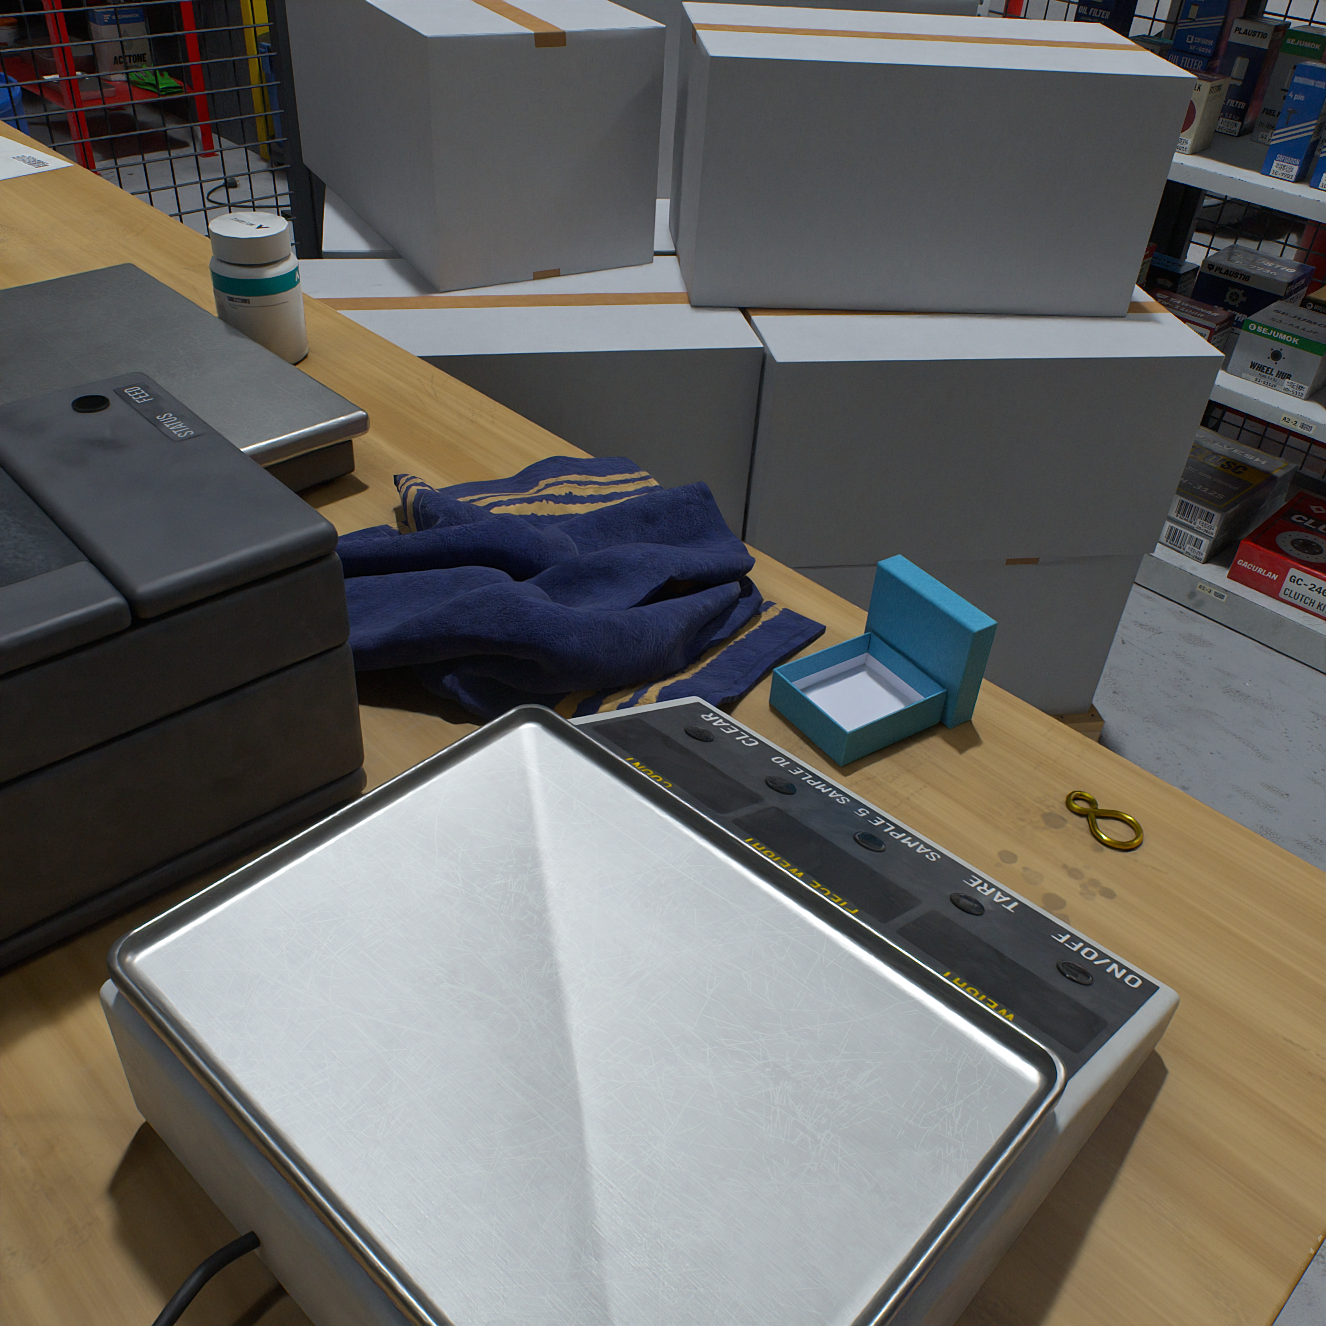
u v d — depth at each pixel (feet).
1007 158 5.039
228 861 1.982
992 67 4.819
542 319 5.094
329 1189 1.221
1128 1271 1.540
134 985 1.369
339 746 2.002
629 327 5.082
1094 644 6.154
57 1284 1.449
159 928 1.448
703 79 4.873
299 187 8.001
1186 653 7.740
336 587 1.837
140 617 1.647
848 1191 1.253
